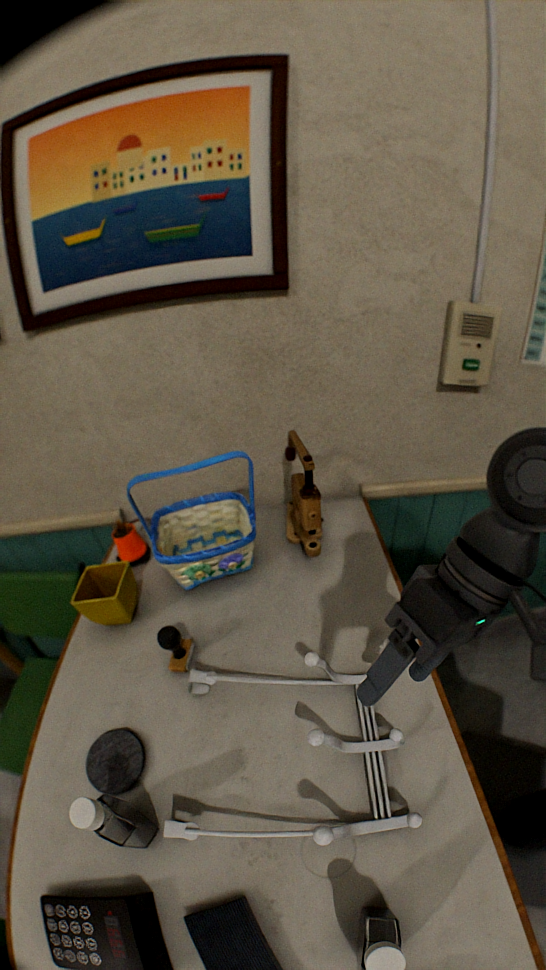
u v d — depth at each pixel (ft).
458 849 0.850
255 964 0.484
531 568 0.688
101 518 2.312
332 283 1.742
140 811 0.887
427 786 1.055
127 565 1.592
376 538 2.275
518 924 0.585
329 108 1.078
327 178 1.350
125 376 1.797
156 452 2.166
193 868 0.756
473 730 3.704
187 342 1.777
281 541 2.226
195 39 0.616
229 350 1.869
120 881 0.648
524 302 1.971
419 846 0.871
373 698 0.832
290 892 0.733
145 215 1.248
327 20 0.660
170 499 2.424
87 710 1.178
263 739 1.198
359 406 2.282
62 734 1.057
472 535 0.723
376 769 1.088
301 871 0.797
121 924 0.475
